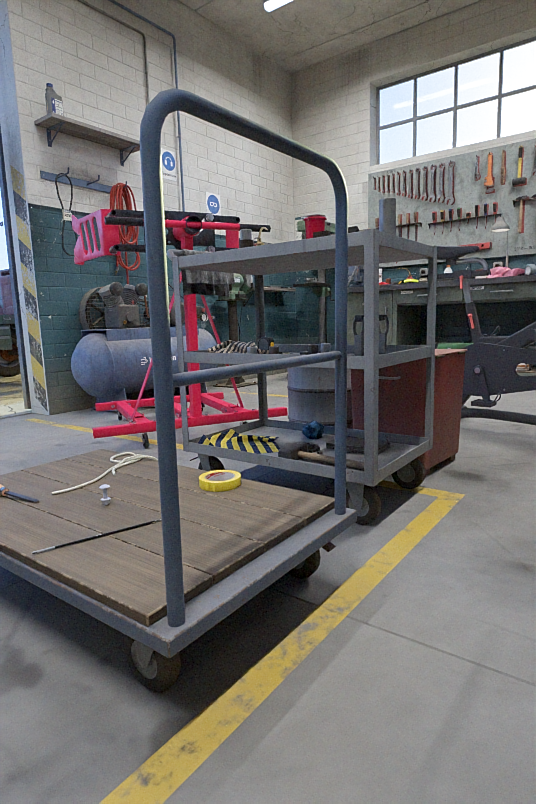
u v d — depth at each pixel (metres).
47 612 1.130
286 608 1.116
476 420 2.985
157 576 0.876
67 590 0.884
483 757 0.728
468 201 4.659
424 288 4.404
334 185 1.044
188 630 0.762
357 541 1.436
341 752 0.744
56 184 3.424
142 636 0.766
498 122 4.583
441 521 1.556
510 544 1.388
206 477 1.358
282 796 0.678
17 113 3.280
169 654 0.735
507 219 4.490
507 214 4.484
